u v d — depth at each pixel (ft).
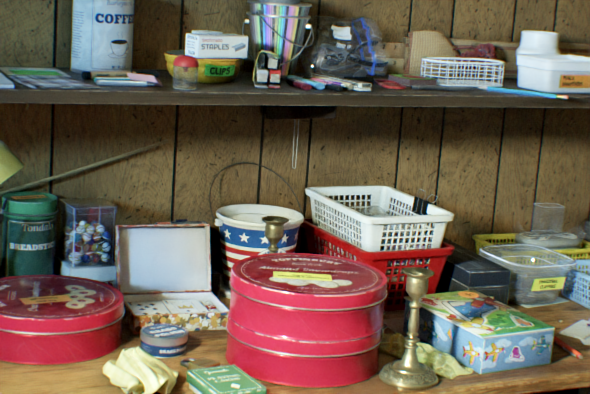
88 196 7.061
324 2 7.460
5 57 6.682
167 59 6.555
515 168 8.368
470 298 6.704
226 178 7.423
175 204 7.312
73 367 5.792
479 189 8.272
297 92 6.376
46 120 6.857
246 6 7.241
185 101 6.066
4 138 6.774
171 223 7.207
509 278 7.212
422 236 7.005
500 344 6.128
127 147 7.102
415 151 7.981
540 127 8.387
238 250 7.080
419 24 7.789
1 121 6.747
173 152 7.235
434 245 7.063
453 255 7.475
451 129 8.068
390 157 7.906
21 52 6.714
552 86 7.222
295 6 6.890
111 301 6.111
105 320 5.937
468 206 8.262
